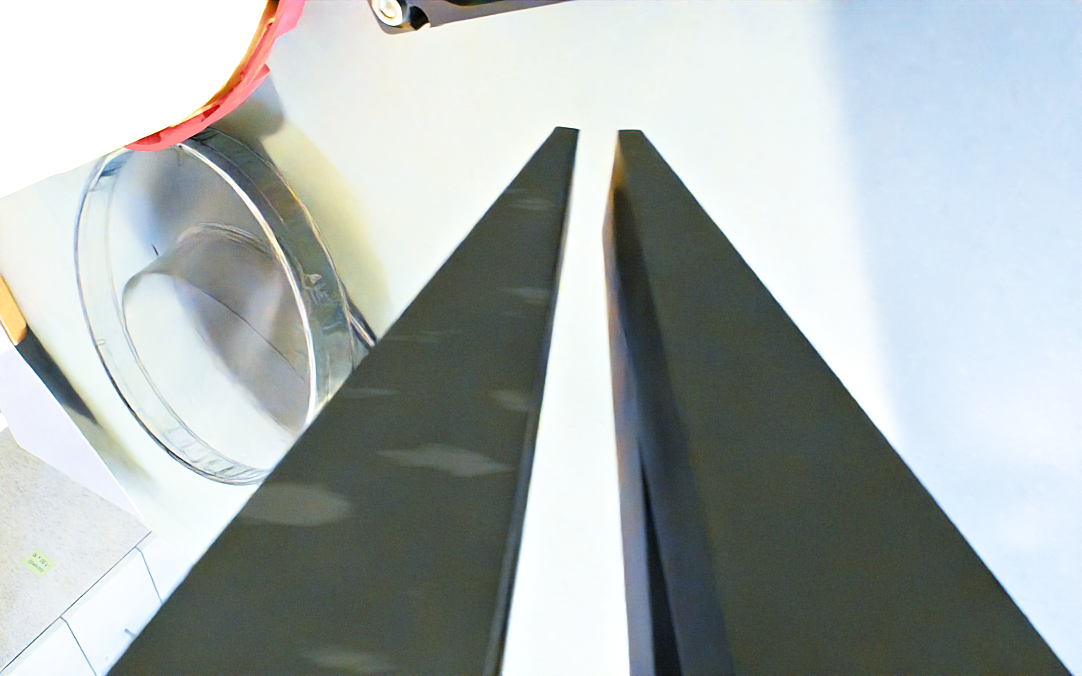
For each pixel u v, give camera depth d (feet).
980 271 0.606
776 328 0.198
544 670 1.265
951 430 0.688
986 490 0.702
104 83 0.637
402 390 0.183
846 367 0.708
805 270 0.679
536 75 0.709
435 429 0.178
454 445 0.176
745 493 0.172
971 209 0.586
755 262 0.698
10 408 1.747
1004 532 0.715
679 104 0.657
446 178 0.825
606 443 0.915
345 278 0.993
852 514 0.170
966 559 0.165
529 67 0.708
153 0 0.627
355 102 0.832
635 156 0.230
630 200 0.223
